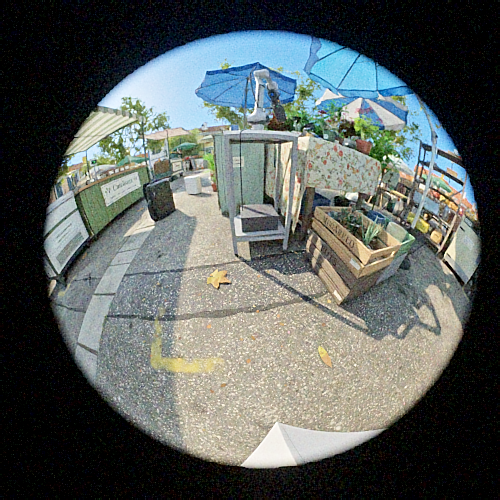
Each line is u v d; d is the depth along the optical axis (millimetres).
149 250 946
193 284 717
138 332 429
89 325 309
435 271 700
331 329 518
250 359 431
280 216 1422
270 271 816
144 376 270
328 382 328
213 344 469
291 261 886
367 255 412
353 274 495
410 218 1341
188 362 387
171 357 385
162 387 263
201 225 1265
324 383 328
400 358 299
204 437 128
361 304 602
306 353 444
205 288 702
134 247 980
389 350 359
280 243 1041
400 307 530
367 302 607
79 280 521
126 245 1005
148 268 785
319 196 1474
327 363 391
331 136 591
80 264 681
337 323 538
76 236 669
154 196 1235
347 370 351
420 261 847
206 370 374
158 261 848
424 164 835
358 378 307
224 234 1133
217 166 1127
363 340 443
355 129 697
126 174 1648
